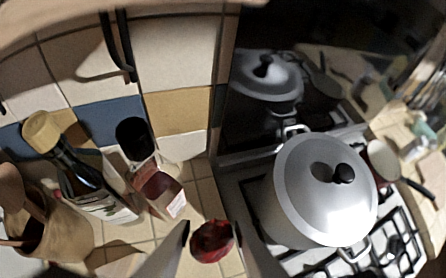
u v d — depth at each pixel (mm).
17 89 145
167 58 213
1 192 75
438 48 382
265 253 92
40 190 183
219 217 366
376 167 498
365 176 305
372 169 412
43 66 149
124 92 229
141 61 203
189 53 218
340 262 362
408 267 339
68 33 141
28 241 156
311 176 283
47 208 174
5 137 178
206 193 393
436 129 880
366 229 248
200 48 218
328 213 250
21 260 155
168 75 234
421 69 457
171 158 401
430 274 888
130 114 263
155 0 52
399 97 576
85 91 202
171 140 349
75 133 247
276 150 487
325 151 319
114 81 210
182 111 297
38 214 145
